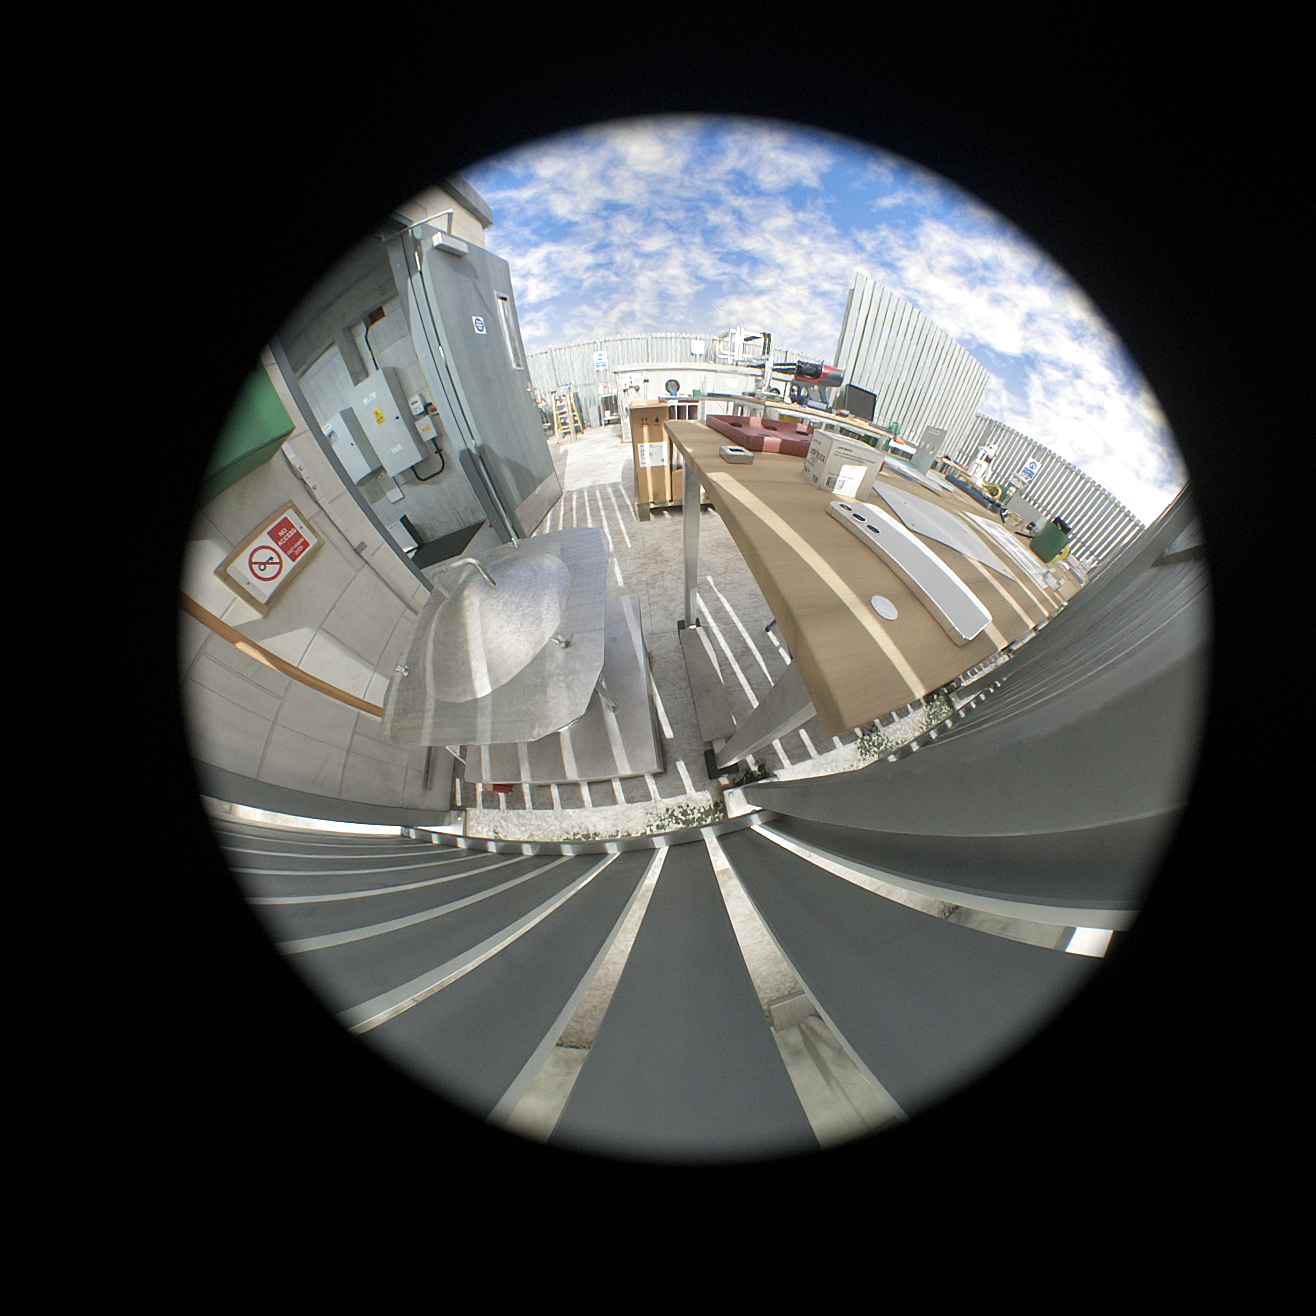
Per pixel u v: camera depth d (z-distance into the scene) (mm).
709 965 87
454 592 278
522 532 1430
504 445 1055
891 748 782
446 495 1474
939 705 878
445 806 555
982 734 109
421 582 636
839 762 767
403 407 697
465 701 251
